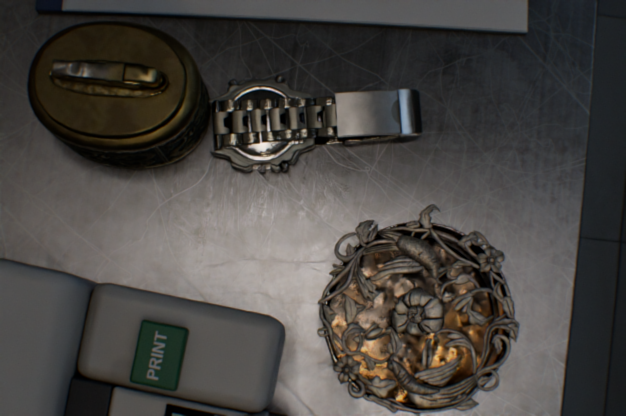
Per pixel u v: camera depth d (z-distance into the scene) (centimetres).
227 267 50.0
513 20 50.9
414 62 51.2
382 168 50.5
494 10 51.0
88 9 51.2
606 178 141.2
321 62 51.2
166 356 39.8
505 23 50.9
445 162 50.5
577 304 139.0
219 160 50.6
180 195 50.4
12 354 37.8
